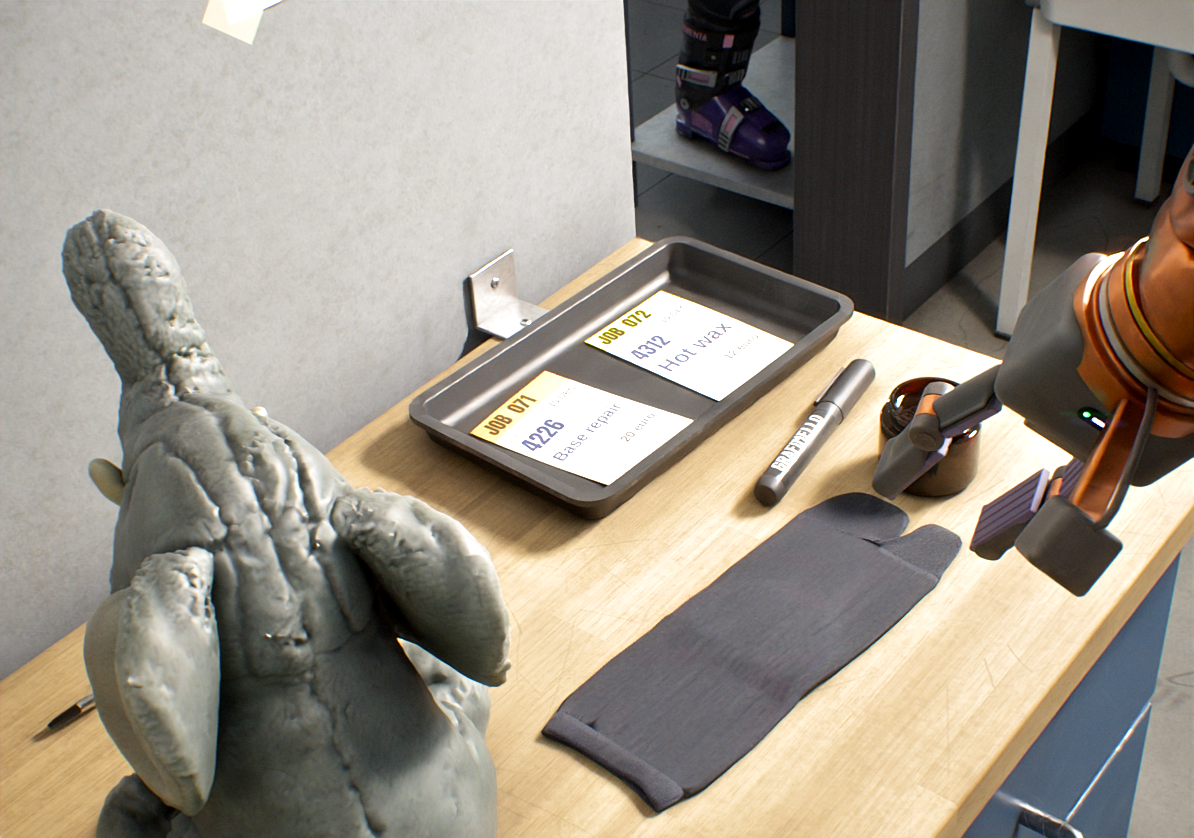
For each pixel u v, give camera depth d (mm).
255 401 952
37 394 830
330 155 934
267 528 620
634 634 851
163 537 619
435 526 638
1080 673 841
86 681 847
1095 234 2872
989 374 656
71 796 786
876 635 835
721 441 976
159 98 828
